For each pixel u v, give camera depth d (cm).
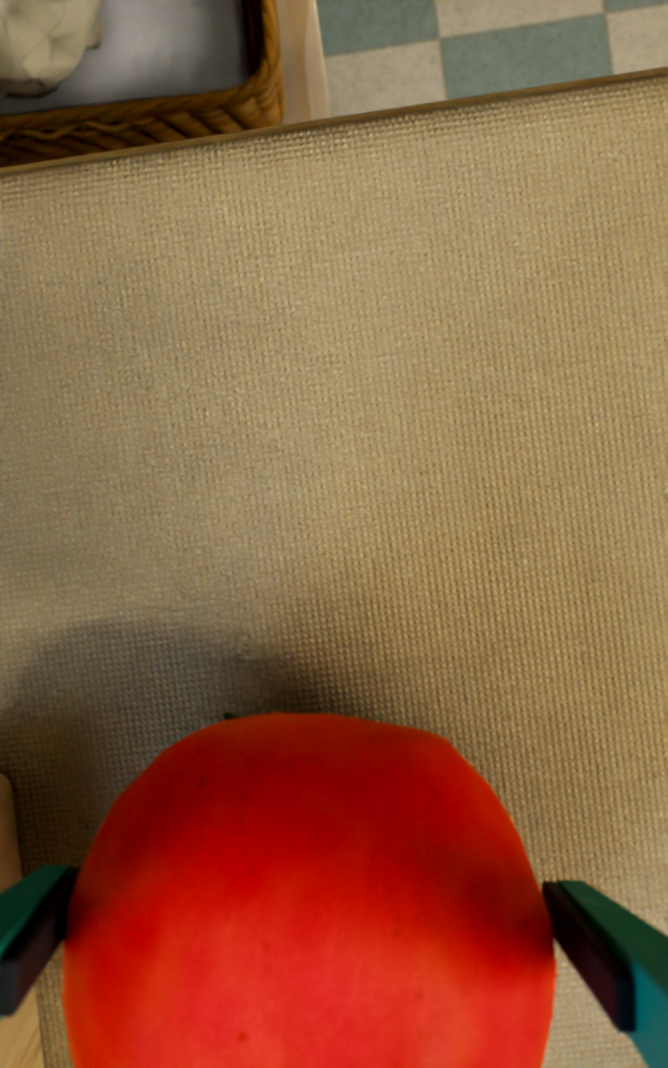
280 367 14.9
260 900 10.3
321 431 14.9
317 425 14.9
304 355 14.9
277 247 14.9
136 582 15.2
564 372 14.7
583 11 100.5
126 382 15.1
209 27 68.9
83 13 63.2
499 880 11.0
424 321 14.8
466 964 10.4
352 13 101.7
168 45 69.1
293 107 74.5
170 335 15.0
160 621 15.2
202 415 15.0
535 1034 10.9
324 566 15.0
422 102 101.6
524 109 14.8
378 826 10.7
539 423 14.8
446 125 14.8
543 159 14.6
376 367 14.9
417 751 11.9
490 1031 10.4
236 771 11.3
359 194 14.8
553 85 16.6
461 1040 10.2
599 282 14.7
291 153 14.9
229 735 12.1
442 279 14.8
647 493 14.7
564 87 16.6
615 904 12.1
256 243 14.9
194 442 15.0
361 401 14.9
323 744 11.7
